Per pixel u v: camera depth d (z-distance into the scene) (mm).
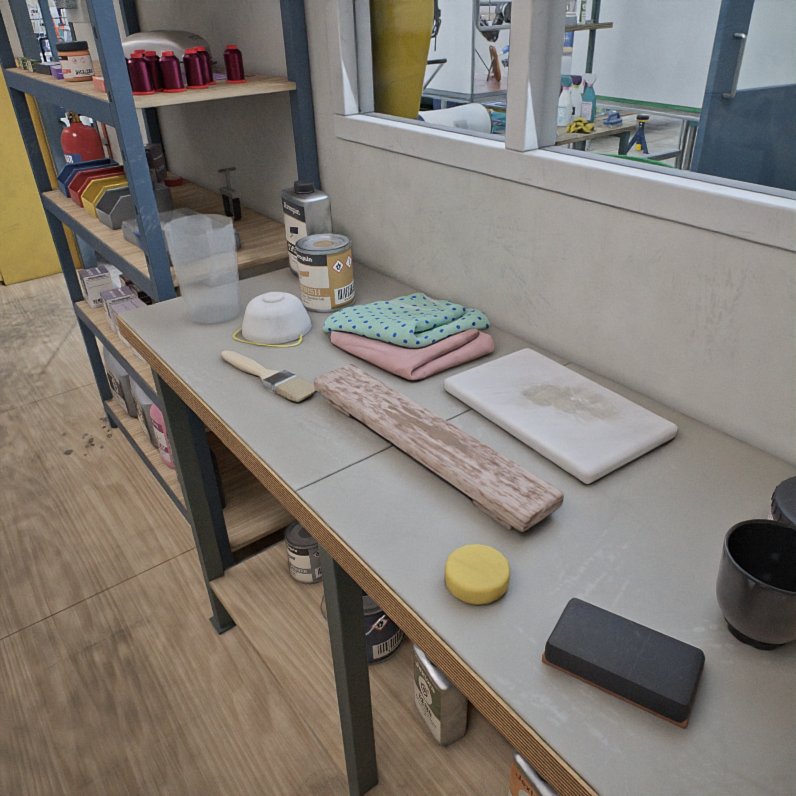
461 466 774
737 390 845
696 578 664
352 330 1093
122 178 1863
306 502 782
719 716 539
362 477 816
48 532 1998
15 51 3464
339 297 1224
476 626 622
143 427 2187
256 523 1830
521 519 699
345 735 1093
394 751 1221
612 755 514
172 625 1691
